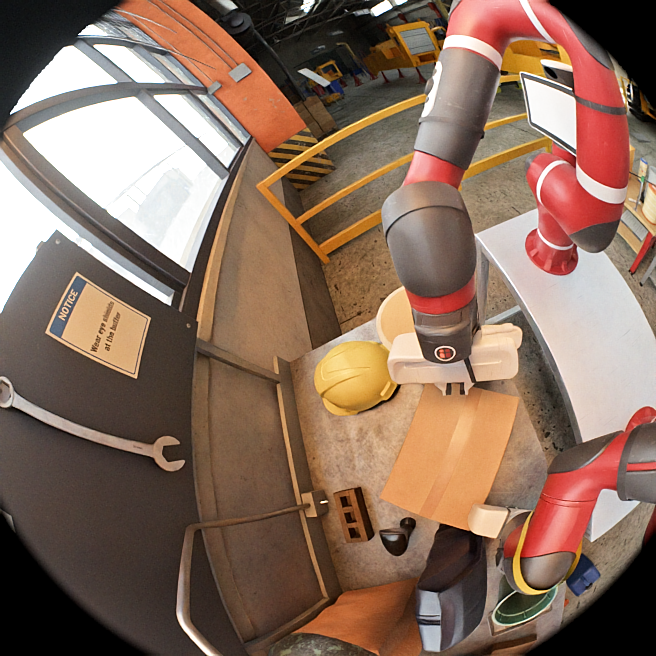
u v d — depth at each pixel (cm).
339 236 223.5
